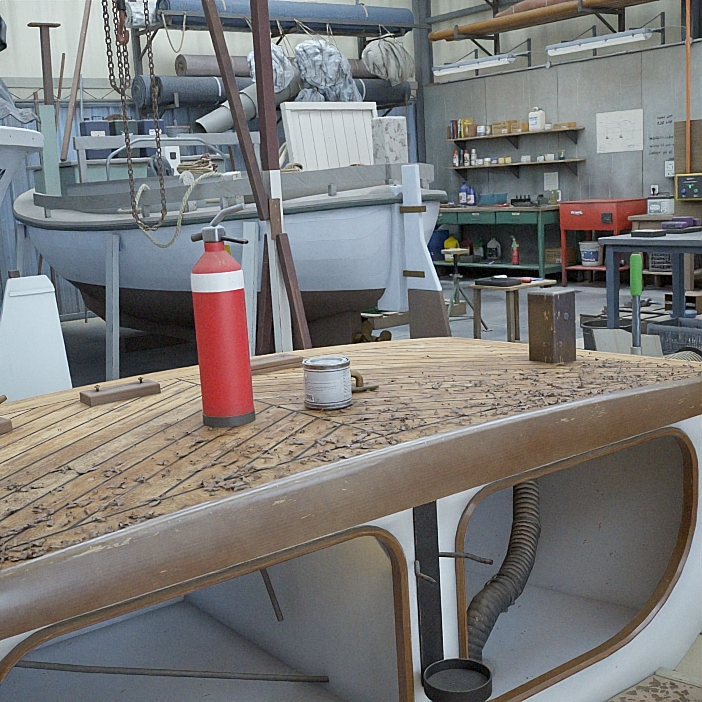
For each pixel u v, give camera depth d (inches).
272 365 75.04
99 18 412.03
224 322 57.80
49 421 63.78
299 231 218.30
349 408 61.35
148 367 293.87
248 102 395.21
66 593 39.99
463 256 468.09
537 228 459.08
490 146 474.78
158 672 58.96
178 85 395.92
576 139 432.96
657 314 306.34
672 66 390.67
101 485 49.83
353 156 262.54
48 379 215.44
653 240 204.92
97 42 412.53
